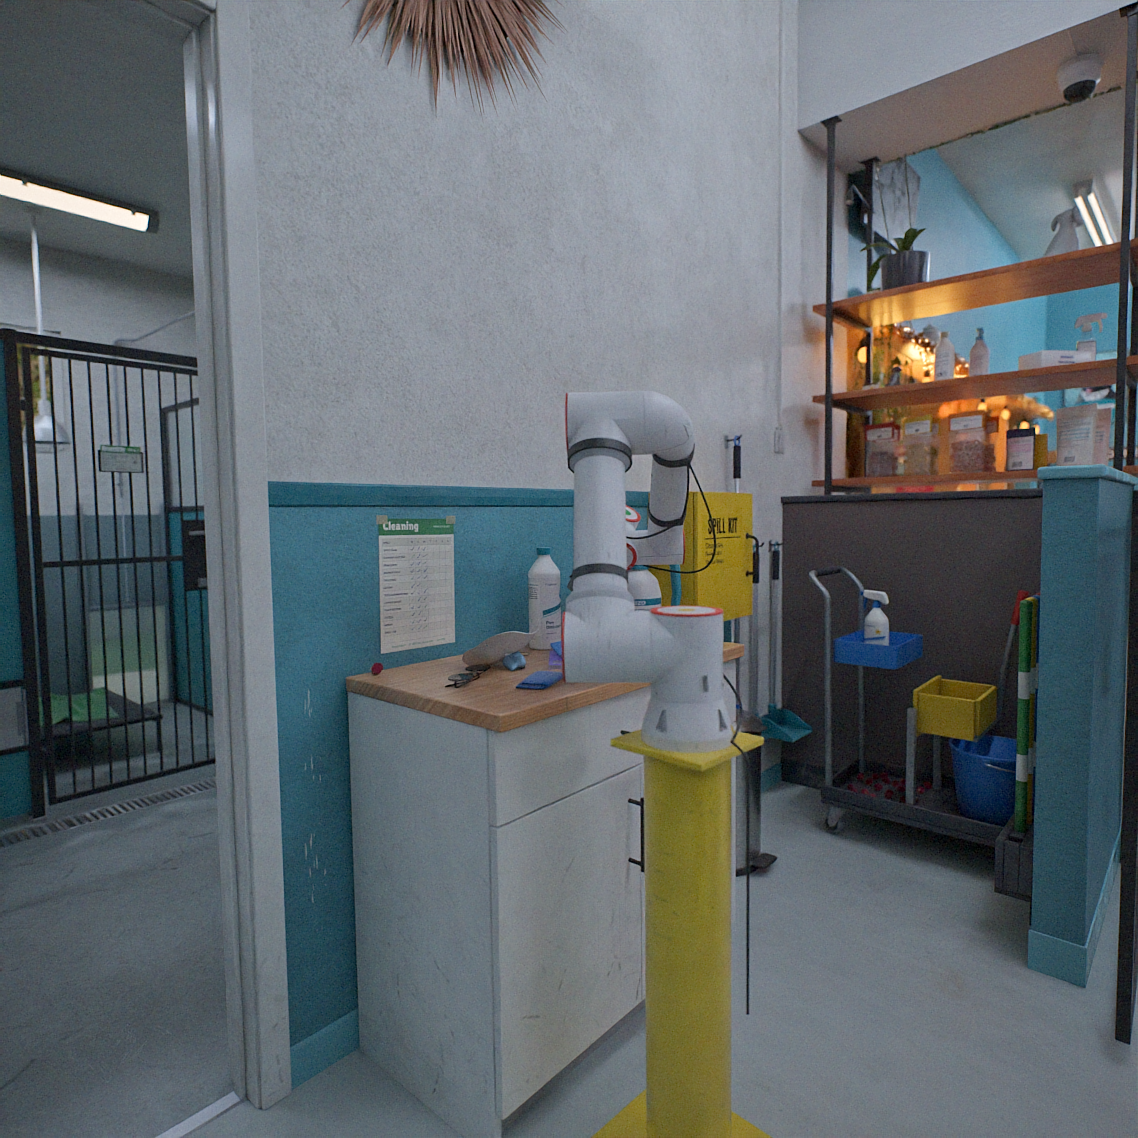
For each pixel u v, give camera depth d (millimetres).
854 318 3223
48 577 4142
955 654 2659
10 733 2749
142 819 2830
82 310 4225
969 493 2589
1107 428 2697
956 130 3089
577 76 2030
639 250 2270
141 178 3294
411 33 1616
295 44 1417
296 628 1457
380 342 1581
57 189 3322
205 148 1338
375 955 1520
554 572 1795
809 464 3268
